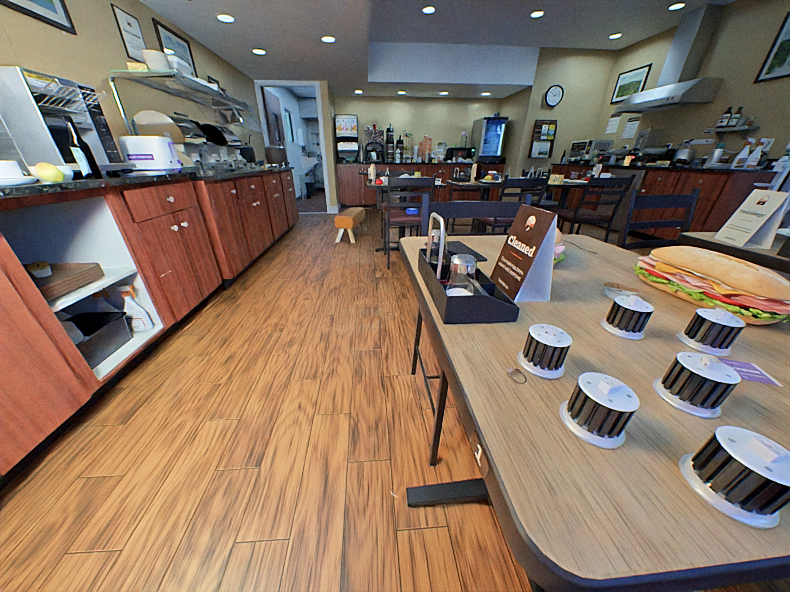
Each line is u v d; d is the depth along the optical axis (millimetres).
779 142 2613
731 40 2929
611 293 455
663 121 3665
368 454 950
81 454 943
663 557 159
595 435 222
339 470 901
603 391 220
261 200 2695
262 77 4027
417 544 725
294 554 706
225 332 1620
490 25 3532
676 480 198
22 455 826
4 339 795
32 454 918
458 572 676
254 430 1034
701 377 238
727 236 779
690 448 220
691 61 3188
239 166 2741
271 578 664
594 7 3077
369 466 913
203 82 2209
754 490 168
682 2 2938
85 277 1108
